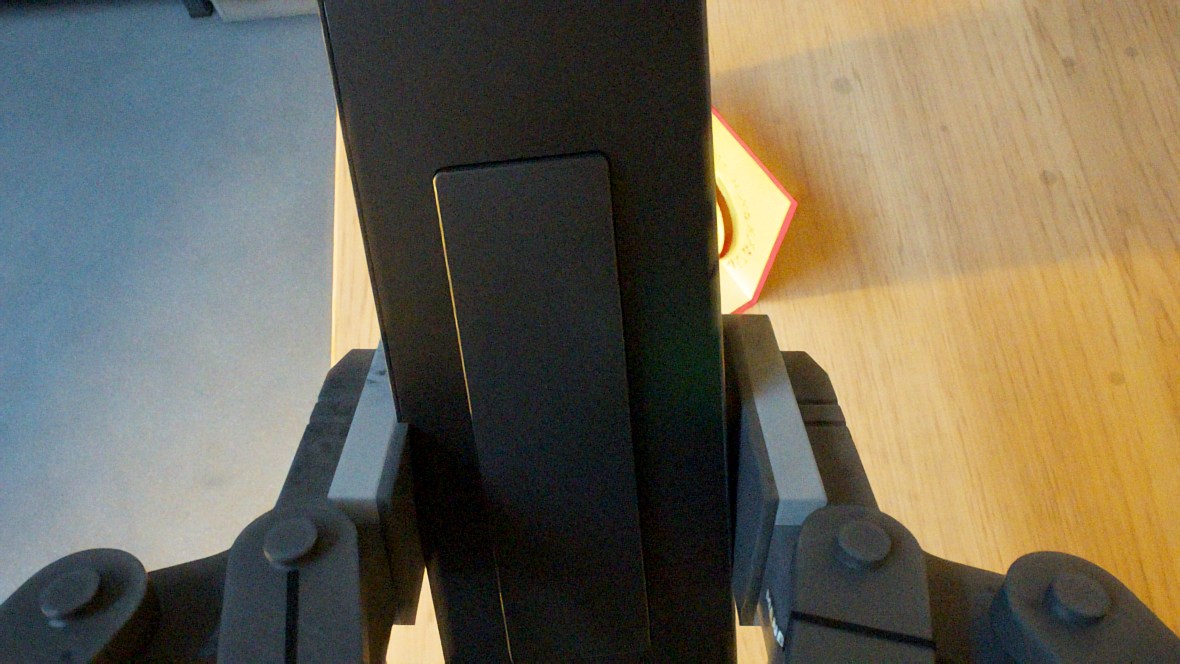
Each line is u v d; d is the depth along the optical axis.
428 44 0.082
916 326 0.420
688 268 0.090
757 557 0.092
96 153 1.539
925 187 0.448
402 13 0.081
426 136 0.085
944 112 0.465
